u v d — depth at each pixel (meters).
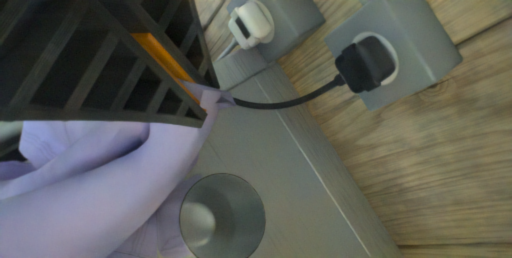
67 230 0.141
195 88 0.097
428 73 0.341
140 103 0.089
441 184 0.449
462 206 0.442
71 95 0.072
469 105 0.379
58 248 0.148
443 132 0.414
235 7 0.491
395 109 0.446
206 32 0.656
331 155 0.502
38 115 0.067
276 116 0.485
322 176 0.490
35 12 0.076
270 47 0.478
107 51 0.077
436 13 0.360
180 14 0.096
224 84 0.469
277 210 0.456
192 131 0.111
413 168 0.468
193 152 0.120
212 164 0.440
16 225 0.151
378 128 0.478
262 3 0.451
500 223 0.417
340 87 0.492
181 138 0.113
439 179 0.448
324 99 0.524
